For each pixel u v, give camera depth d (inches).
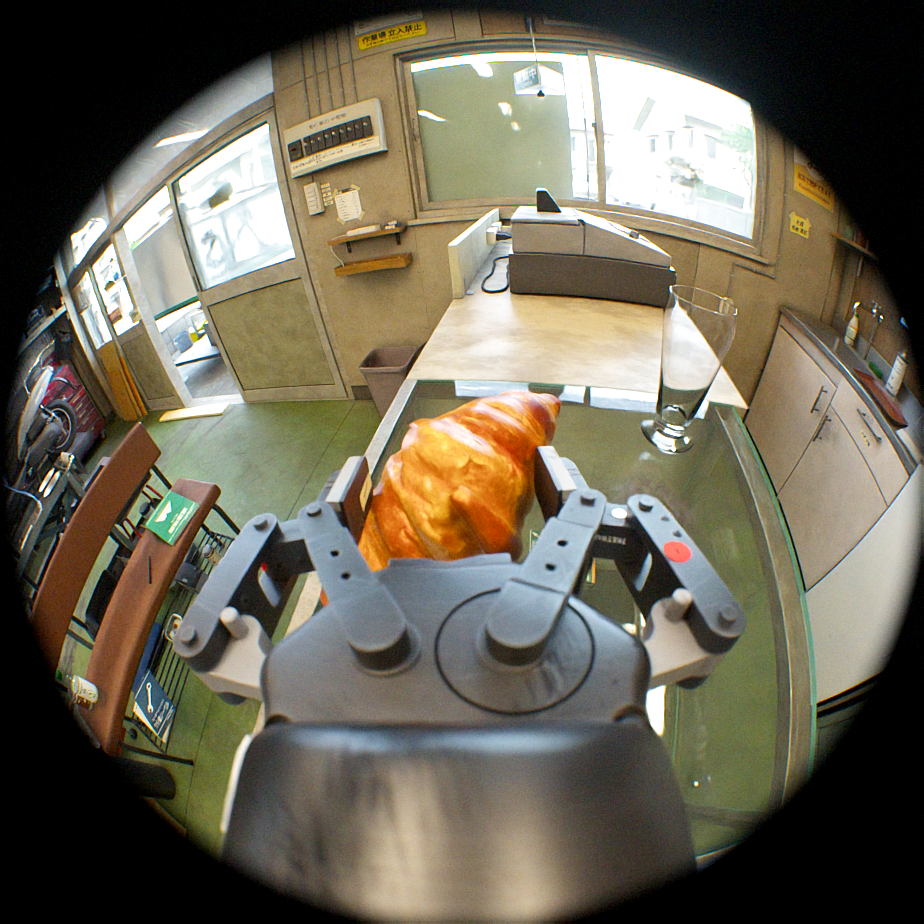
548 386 17.98
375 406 78.92
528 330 22.31
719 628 2.27
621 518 4.13
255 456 71.88
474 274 31.22
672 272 22.16
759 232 34.83
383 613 2.46
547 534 3.36
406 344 68.61
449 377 18.98
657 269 22.42
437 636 2.63
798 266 34.39
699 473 19.96
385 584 3.17
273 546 3.92
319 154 37.75
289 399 86.36
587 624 2.63
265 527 3.90
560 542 3.29
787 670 6.90
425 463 5.37
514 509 5.77
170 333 141.60
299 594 48.42
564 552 3.11
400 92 30.82
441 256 53.77
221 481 67.51
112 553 54.47
